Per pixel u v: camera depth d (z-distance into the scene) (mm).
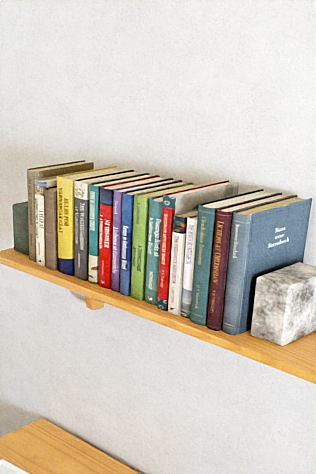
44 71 1549
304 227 1203
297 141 1201
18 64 1596
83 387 1778
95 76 1457
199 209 1130
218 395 1486
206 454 1558
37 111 1600
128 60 1389
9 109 1660
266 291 1121
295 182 1225
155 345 1567
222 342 1155
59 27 1484
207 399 1510
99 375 1724
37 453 1746
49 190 1359
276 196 1203
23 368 1926
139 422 1675
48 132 1597
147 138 1413
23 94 1614
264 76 1208
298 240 1203
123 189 1271
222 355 1447
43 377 1877
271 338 1141
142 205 1218
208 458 1558
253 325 1157
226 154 1301
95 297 1328
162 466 1664
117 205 1258
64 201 1343
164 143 1389
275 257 1171
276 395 1386
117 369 1674
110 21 1392
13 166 1711
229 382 1456
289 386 1359
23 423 1998
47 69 1541
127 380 1661
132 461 1731
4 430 2072
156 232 1217
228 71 1251
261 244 1131
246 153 1273
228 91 1262
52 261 1415
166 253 1208
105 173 1384
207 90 1290
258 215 1099
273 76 1198
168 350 1545
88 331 1705
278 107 1207
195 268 1170
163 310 1252
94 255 1333
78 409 1816
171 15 1297
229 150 1295
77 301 1700
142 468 1714
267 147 1242
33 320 1837
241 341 1148
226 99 1269
